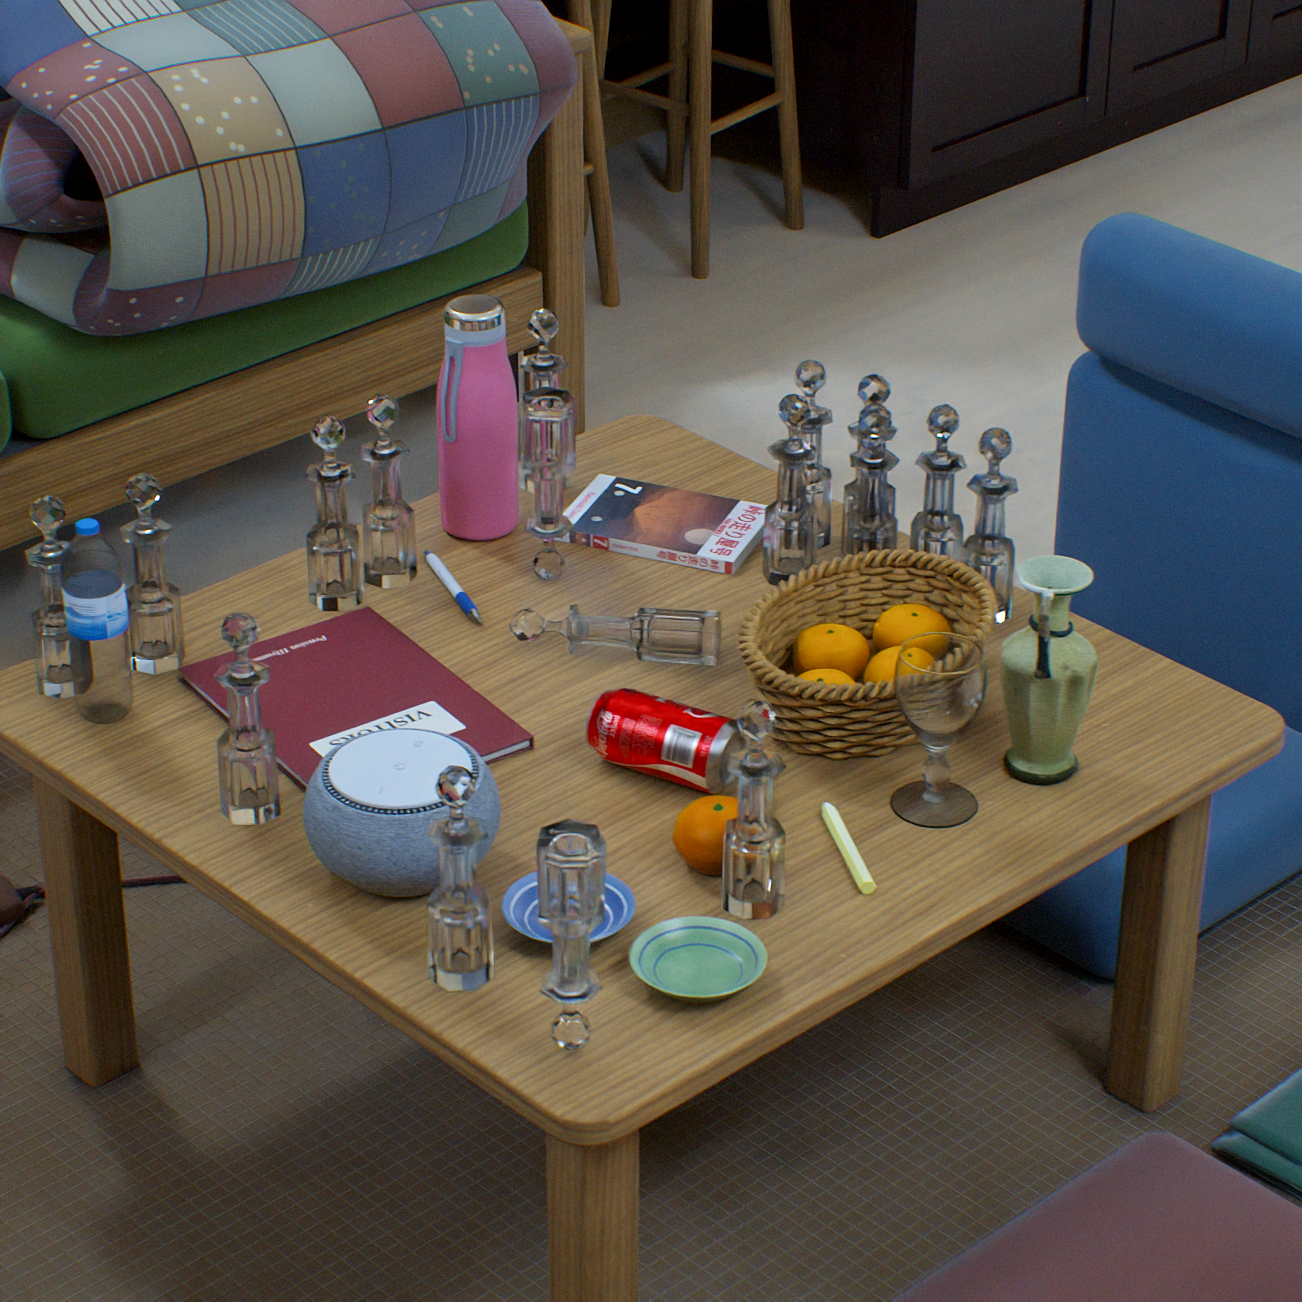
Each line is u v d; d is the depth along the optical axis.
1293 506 3.200
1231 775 2.679
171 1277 2.706
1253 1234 2.615
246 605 2.888
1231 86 5.016
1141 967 2.832
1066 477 3.421
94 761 2.666
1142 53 4.759
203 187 3.216
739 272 4.472
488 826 2.484
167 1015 3.015
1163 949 2.807
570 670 2.793
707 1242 2.746
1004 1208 2.784
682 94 4.625
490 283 3.729
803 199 4.693
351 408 3.630
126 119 3.195
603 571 2.943
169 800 2.617
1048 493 3.916
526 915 2.468
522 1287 2.697
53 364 3.328
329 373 3.587
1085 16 4.634
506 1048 2.339
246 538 3.814
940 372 4.203
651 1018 2.370
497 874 2.528
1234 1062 2.959
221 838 2.570
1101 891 3.038
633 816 2.599
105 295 3.238
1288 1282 2.564
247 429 3.536
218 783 2.639
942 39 4.438
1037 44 4.584
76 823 2.785
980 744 2.693
